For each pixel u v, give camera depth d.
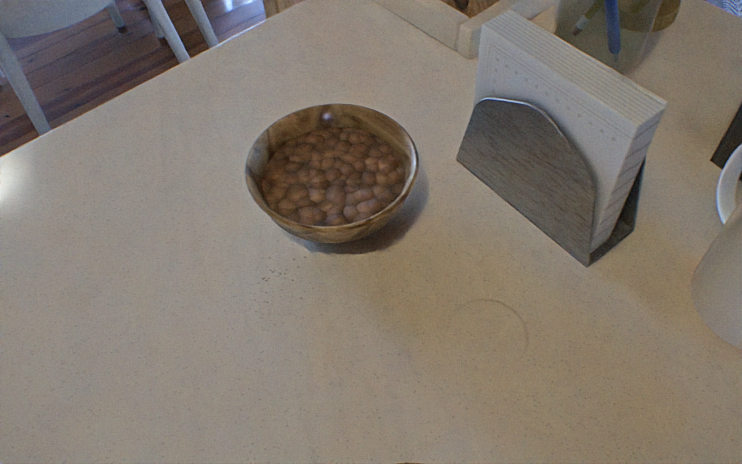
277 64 0.558
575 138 0.373
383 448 0.354
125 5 2.189
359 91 0.535
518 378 0.377
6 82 1.952
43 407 0.372
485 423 0.361
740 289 0.359
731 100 0.520
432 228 0.446
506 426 0.360
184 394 0.375
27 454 0.355
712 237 0.437
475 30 0.535
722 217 0.426
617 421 0.361
